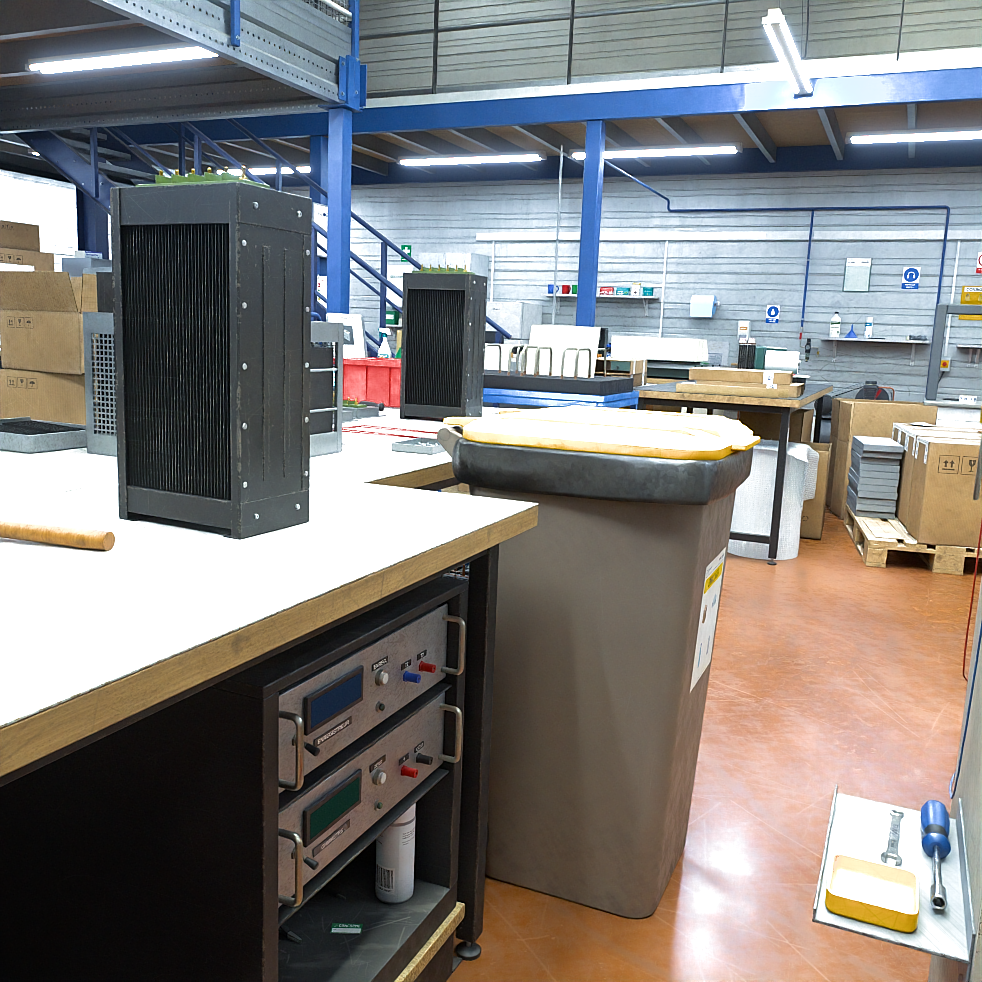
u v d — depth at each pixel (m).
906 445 5.420
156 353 1.314
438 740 1.575
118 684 0.774
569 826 1.882
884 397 8.612
